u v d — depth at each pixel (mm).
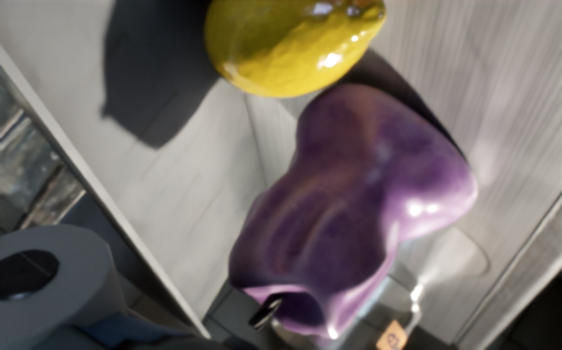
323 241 242
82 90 231
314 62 198
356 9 186
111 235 547
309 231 244
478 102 225
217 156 354
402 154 247
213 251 409
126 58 246
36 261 72
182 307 373
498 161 243
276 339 1106
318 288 238
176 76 282
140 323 65
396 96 256
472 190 259
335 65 201
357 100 258
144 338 60
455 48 212
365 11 185
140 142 280
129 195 291
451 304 385
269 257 245
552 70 190
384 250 247
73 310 63
